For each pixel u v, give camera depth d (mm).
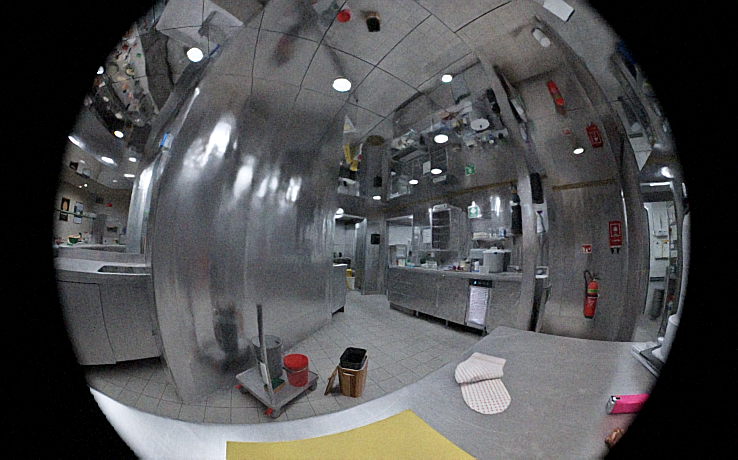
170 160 645
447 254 3484
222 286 1100
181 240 789
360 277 5308
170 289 687
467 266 2913
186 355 690
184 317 753
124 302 523
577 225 1532
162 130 986
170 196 690
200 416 509
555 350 264
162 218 649
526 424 114
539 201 1340
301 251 2138
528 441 84
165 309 628
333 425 168
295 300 2001
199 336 834
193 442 58
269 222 1617
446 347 2009
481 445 110
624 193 782
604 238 1163
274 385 942
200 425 89
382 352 1955
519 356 296
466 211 3179
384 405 217
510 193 2456
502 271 2384
